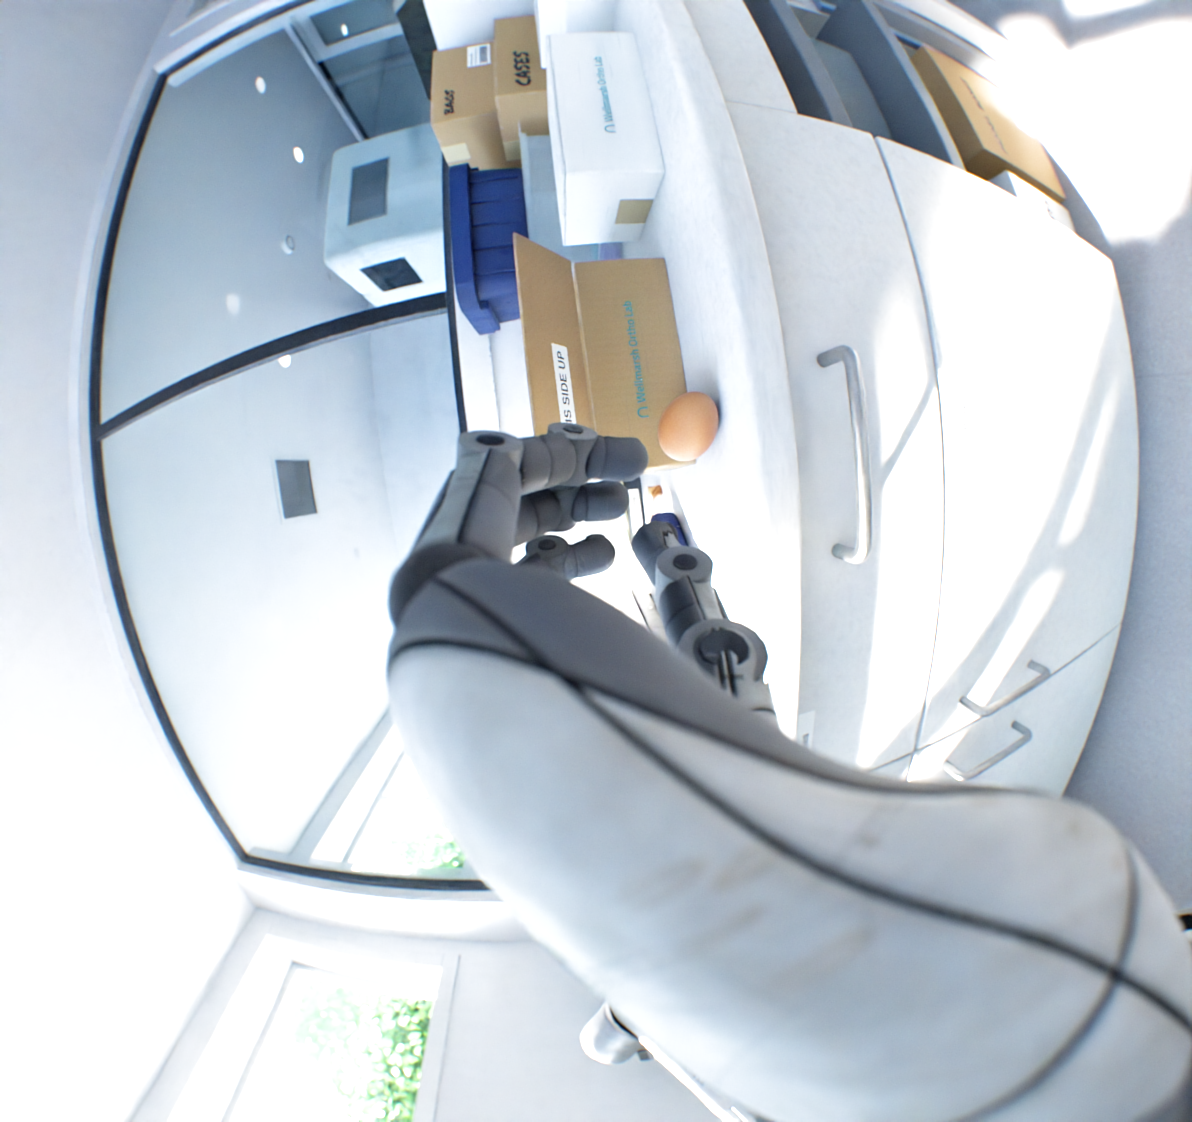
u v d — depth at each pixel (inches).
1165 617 12.11
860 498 9.22
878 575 11.14
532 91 14.65
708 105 7.43
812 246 9.32
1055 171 12.00
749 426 9.19
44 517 19.85
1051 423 11.11
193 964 19.26
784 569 9.71
